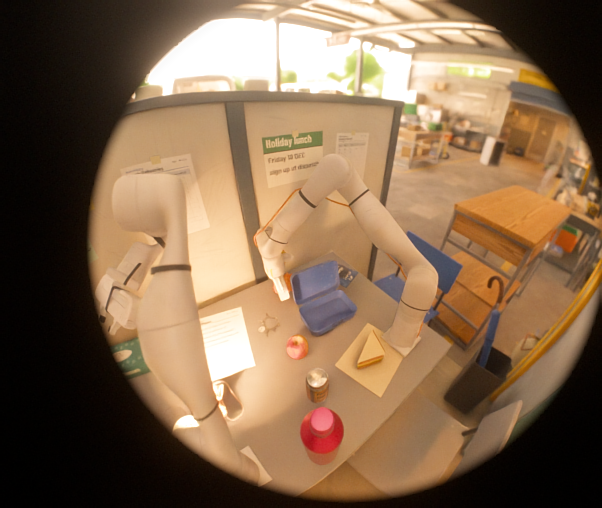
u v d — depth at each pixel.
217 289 0.977
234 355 0.739
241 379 0.676
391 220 0.629
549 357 0.853
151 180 0.304
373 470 0.685
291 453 0.523
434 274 0.668
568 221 2.103
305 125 0.899
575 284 2.165
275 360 0.743
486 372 1.016
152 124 0.565
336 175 0.573
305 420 0.426
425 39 8.379
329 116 0.950
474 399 1.127
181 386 0.276
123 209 0.276
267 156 0.856
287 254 0.883
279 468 0.488
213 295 0.976
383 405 0.648
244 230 0.939
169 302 0.291
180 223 0.324
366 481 0.931
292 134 0.880
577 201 2.312
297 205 0.629
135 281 0.472
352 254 1.560
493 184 5.265
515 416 0.550
